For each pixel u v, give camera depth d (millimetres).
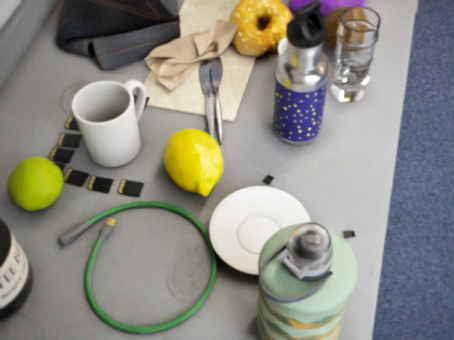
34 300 739
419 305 1707
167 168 802
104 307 732
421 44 2345
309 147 873
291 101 801
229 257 749
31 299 740
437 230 1851
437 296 1722
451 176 1970
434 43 2347
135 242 785
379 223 795
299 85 775
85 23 986
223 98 927
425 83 2221
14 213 815
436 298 1719
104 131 791
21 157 872
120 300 737
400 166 1998
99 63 969
